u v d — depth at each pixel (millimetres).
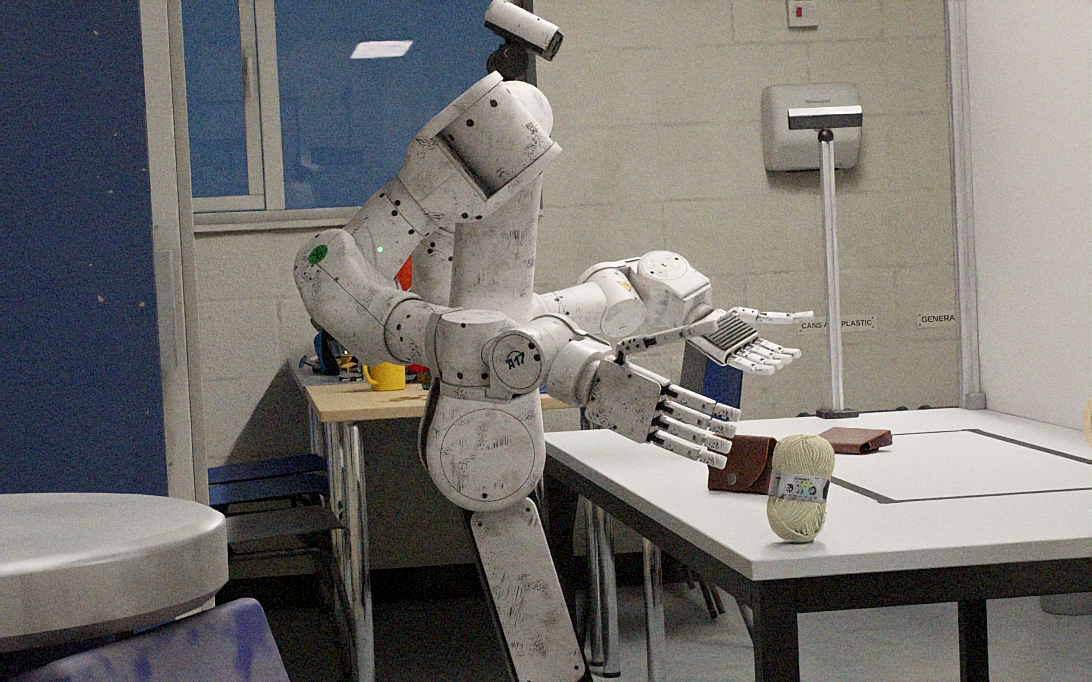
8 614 509
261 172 7037
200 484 2122
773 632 2542
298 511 5443
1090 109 3585
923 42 7069
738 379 5976
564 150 6938
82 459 1950
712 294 7020
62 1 1930
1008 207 3964
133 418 1959
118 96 1944
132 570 529
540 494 6857
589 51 6933
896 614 6349
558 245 6950
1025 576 2581
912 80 7070
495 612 3283
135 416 1959
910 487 3084
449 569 6954
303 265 3022
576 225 6954
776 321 3712
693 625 6327
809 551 2568
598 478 3449
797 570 2532
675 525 2913
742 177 7015
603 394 2752
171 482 2068
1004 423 3865
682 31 6968
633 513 3245
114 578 525
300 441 6875
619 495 3286
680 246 7000
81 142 1939
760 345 3662
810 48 7023
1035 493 2965
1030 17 3813
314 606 6905
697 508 2973
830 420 4057
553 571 3282
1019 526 2683
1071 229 3689
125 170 1948
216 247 6814
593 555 5805
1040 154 3803
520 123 3037
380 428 6905
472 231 3244
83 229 1942
